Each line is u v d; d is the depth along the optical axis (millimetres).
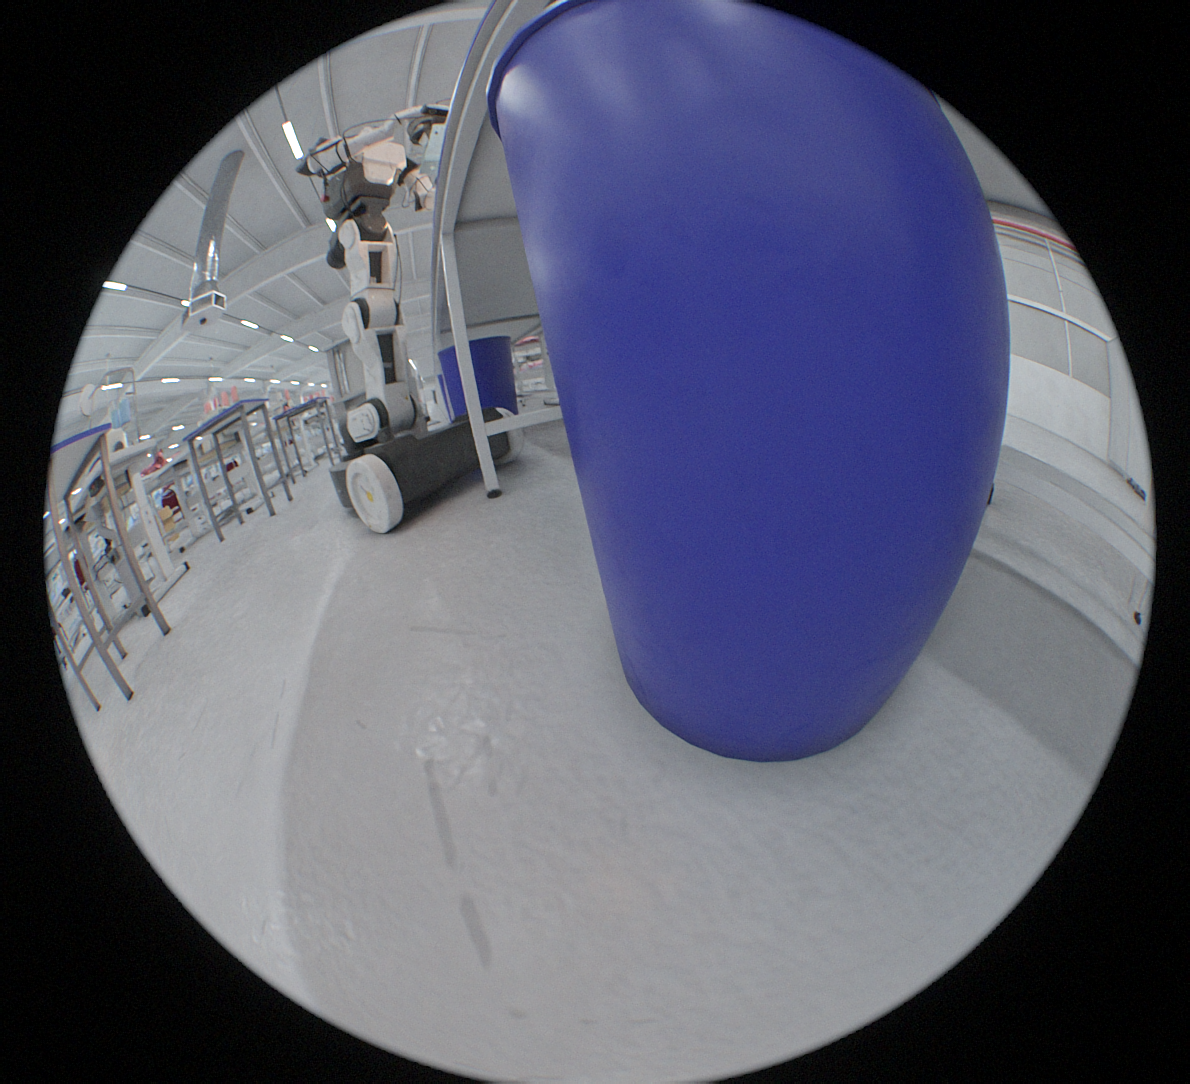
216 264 1779
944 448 82
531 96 64
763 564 133
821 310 76
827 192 51
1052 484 109
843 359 81
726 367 103
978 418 73
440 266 746
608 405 148
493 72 54
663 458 139
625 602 223
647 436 139
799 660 150
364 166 445
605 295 116
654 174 72
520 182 118
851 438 93
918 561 108
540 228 123
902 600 119
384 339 843
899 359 73
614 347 127
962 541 106
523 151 96
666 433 131
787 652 150
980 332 55
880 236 52
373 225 622
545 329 177
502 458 1176
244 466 1816
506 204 522
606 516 196
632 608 217
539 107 68
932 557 107
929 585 115
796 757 205
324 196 485
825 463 102
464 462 943
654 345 114
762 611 145
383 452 717
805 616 136
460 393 1472
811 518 114
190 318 1816
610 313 120
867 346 75
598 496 194
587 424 171
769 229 68
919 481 91
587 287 120
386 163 498
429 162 361
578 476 221
